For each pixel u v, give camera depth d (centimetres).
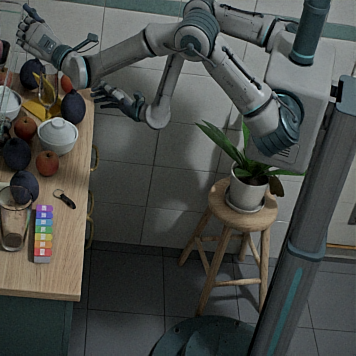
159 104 229.6
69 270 193.4
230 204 274.2
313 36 186.0
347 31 260.1
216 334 271.9
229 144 257.8
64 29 255.7
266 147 179.8
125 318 288.6
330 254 333.2
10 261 192.3
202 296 288.1
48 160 213.7
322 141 200.1
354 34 260.9
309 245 215.4
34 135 226.5
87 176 221.0
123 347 278.6
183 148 288.2
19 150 211.7
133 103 236.4
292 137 177.6
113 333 282.5
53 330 197.2
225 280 311.7
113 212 306.8
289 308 229.3
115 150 287.6
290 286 224.2
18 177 202.2
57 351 202.5
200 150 289.1
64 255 196.8
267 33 211.7
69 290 188.6
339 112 189.6
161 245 319.1
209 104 276.4
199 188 300.7
